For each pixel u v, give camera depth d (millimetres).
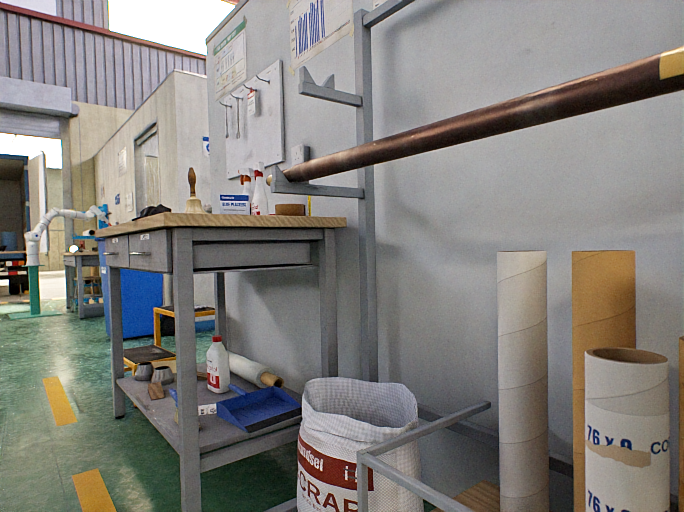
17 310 5988
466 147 1179
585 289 726
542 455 854
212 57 2531
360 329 1562
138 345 3590
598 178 921
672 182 820
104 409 2153
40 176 7261
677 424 828
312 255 1788
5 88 6400
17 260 7705
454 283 1227
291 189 1220
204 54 8634
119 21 7779
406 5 1252
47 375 2775
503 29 1080
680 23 802
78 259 5035
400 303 1399
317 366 1789
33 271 5440
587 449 593
